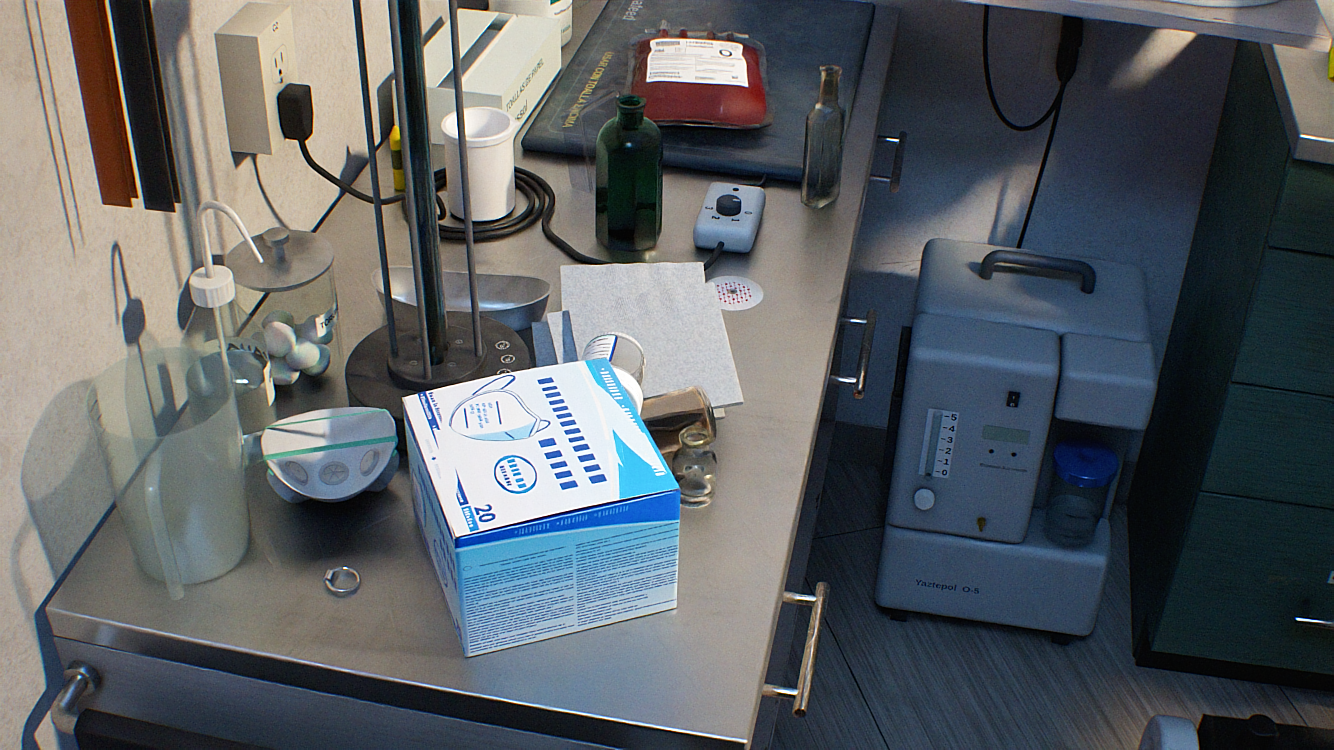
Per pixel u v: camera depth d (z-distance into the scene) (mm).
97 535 1186
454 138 1524
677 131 1721
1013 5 1618
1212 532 1939
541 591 1086
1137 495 2388
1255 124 1829
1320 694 2149
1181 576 1991
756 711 1086
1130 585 2327
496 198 1568
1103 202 2191
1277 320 1743
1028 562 2108
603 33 1932
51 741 1169
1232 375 1802
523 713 1071
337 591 1143
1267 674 2155
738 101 1719
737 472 1274
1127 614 2279
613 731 1064
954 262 2116
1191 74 2050
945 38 2095
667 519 1090
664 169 1681
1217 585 1988
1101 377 1915
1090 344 1967
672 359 1312
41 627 1137
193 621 1116
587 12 2023
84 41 1009
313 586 1151
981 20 2069
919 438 2021
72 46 1014
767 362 1399
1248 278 1772
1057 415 1960
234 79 1314
